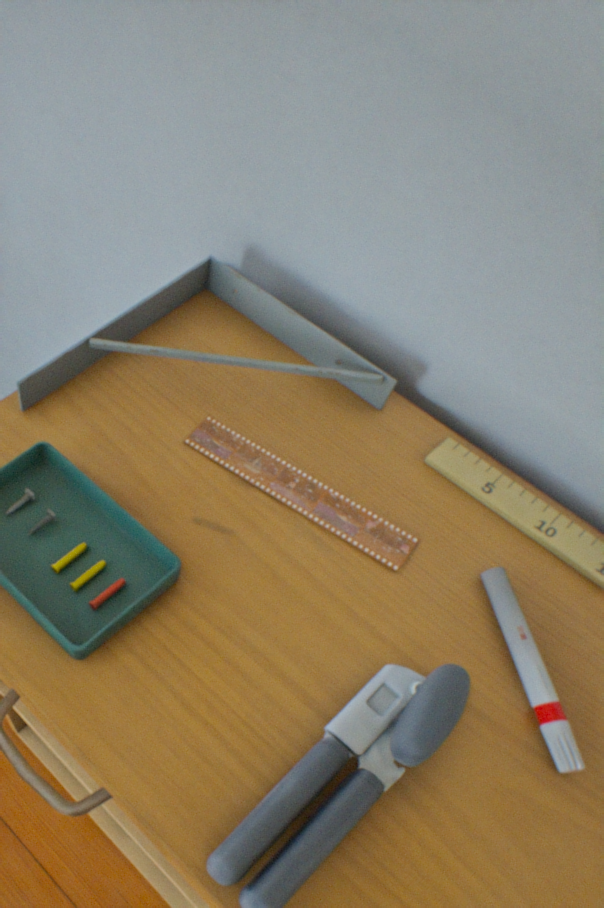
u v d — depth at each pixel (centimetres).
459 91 38.2
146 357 53.8
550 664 42.6
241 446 49.8
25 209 77.8
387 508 47.7
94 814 107.3
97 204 67.8
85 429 50.6
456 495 48.2
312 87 44.3
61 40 57.7
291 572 45.4
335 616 43.9
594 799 38.9
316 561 45.7
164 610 44.1
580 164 36.2
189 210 59.1
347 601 44.4
